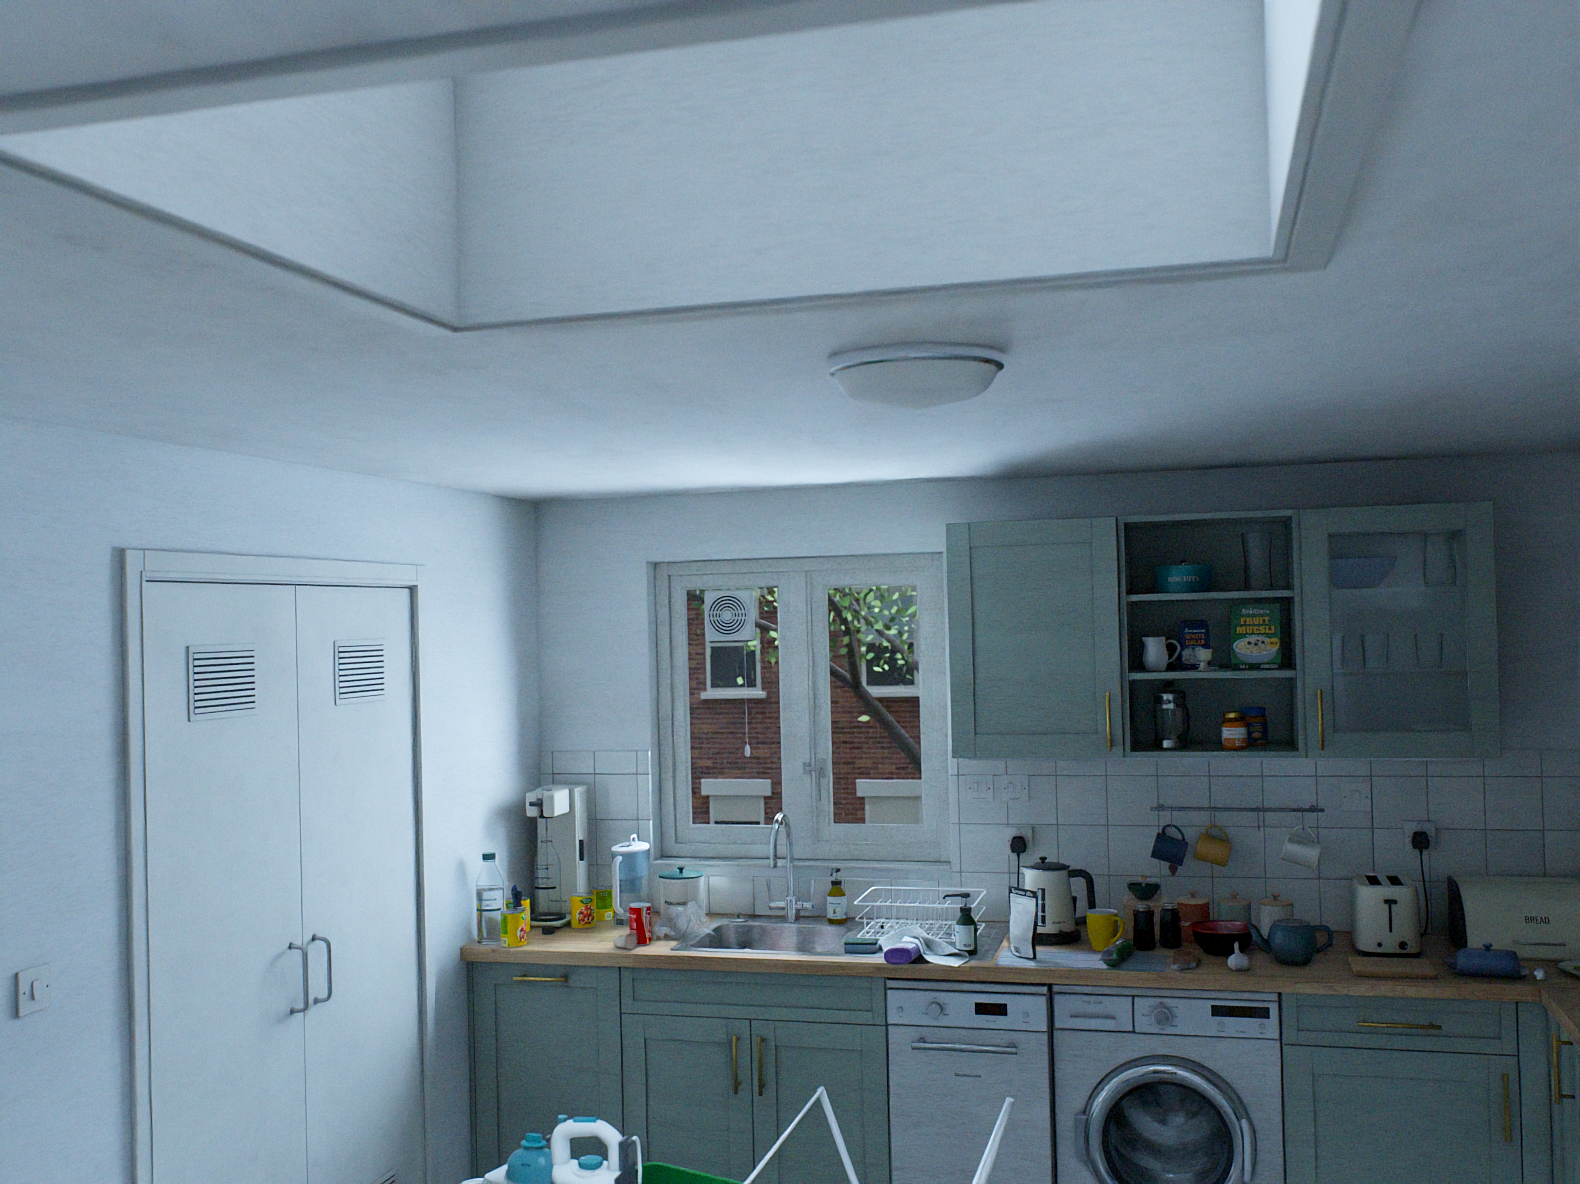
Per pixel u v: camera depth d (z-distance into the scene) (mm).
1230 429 3647
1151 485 4708
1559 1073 3819
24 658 2962
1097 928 4354
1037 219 1911
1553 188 1584
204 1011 3460
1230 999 4111
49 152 1367
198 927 3448
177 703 3400
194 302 1964
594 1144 4567
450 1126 4550
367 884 4144
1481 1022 3920
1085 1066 4207
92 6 1034
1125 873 4711
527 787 5131
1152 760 4449
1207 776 4649
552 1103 4604
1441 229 1746
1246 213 1845
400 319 2035
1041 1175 4195
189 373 2497
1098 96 1893
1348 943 4384
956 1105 4259
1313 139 1384
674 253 2039
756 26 1062
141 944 3240
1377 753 4237
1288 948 4122
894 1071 4306
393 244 1951
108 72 1156
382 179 1929
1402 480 4515
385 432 3307
